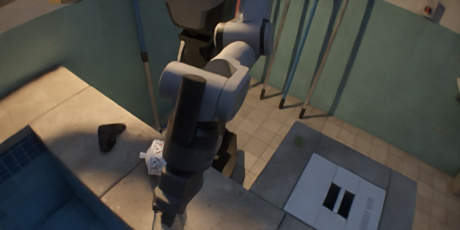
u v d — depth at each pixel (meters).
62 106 0.928
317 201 0.747
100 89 1.430
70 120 0.882
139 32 1.407
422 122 1.857
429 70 1.638
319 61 2.125
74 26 1.114
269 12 0.637
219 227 0.665
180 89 0.340
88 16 1.154
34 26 0.946
